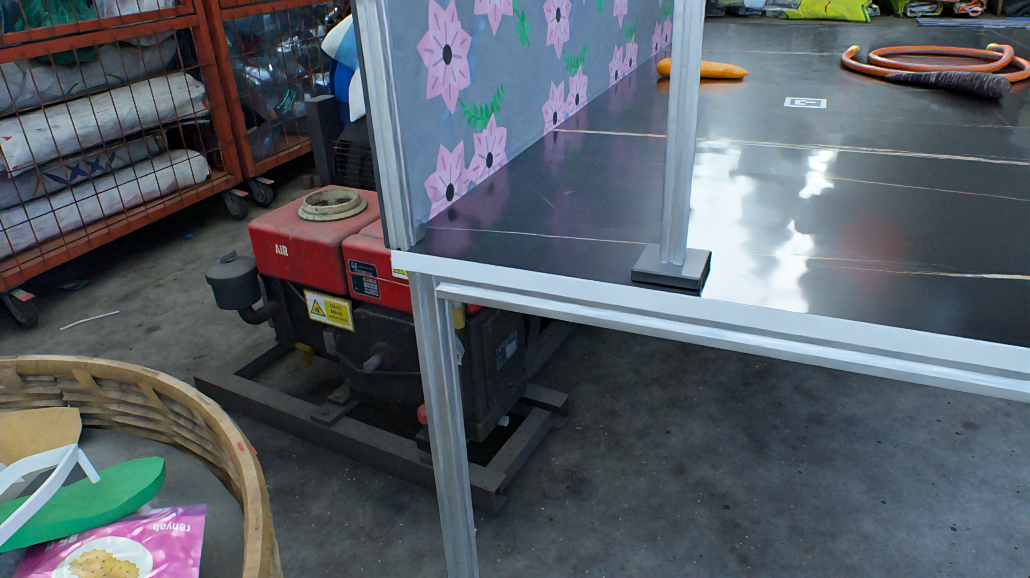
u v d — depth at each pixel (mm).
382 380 1454
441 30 707
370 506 1437
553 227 711
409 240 682
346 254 1315
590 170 868
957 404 1632
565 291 619
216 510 614
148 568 481
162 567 482
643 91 1254
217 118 2772
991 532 1291
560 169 877
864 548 1277
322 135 1768
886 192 755
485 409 1415
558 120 1068
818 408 1648
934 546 1271
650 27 1521
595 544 1320
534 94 963
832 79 1278
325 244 1335
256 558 465
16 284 2120
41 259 2191
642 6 1431
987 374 515
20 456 675
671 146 550
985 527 1302
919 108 1068
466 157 802
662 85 1292
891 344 518
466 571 893
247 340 2057
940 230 660
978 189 751
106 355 2018
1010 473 1423
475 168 828
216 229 2868
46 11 2170
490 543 1335
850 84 1235
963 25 2736
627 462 1517
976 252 615
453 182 782
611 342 1953
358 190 1576
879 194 751
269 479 1522
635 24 1401
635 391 1745
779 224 691
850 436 1554
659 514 1379
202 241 2759
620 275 608
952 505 1356
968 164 826
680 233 580
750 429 1594
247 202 3145
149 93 2516
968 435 1534
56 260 2228
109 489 557
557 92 1046
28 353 2048
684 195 564
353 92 1592
